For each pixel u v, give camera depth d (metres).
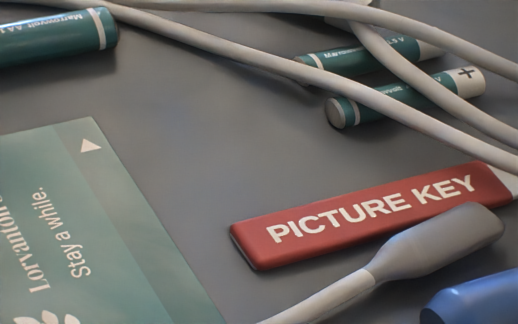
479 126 0.344
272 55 0.359
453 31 0.387
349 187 0.338
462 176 0.337
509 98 0.367
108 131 0.346
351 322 0.307
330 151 0.347
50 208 0.324
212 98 0.358
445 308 0.292
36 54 0.355
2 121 0.346
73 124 0.346
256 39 0.377
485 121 0.343
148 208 0.327
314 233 0.320
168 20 0.373
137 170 0.337
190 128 0.349
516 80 0.363
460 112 0.345
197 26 0.380
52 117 0.348
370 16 0.357
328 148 0.348
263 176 0.339
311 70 0.351
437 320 0.293
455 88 0.357
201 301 0.307
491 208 0.336
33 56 0.355
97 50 0.365
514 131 0.343
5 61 0.353
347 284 0.303
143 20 0.373
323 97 0.362
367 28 0.360
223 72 0.366
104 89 0.358
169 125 0.350
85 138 0.343
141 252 0.316
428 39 0.358
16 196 0.326
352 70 0.362
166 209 0.328
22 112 0.349
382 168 0.344
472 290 0.294
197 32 0.369
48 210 0.324
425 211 0.328
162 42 0.374
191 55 0.370
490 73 0.374
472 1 0.398
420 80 0.348
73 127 0.345
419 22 0.359
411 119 0.338
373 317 0.308
